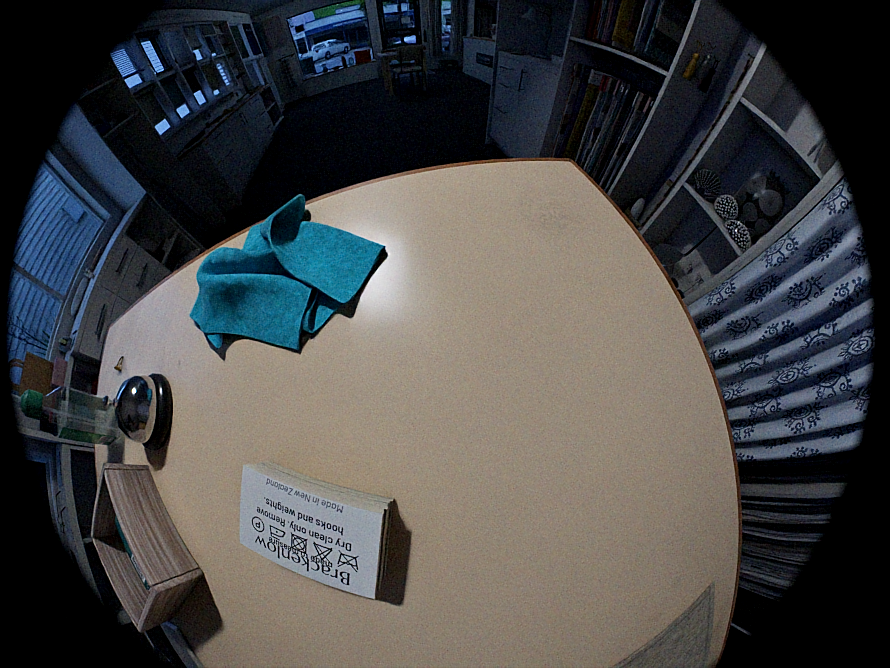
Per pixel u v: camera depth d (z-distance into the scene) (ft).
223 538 0.339
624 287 0.590
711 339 1.750
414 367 0.521
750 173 0.959
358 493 0.404
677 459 0.398
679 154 1.932
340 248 0.635
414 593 0.328
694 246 2.081
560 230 0.669
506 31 2.732
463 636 0.271
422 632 0.279
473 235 0.658
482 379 0.508
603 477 0.410
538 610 0.291
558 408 0.477
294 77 9.371
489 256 0.628
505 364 0.518
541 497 0.407
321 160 6.041
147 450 0.403
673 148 1.915
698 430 0.417
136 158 1.890
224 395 0.495
